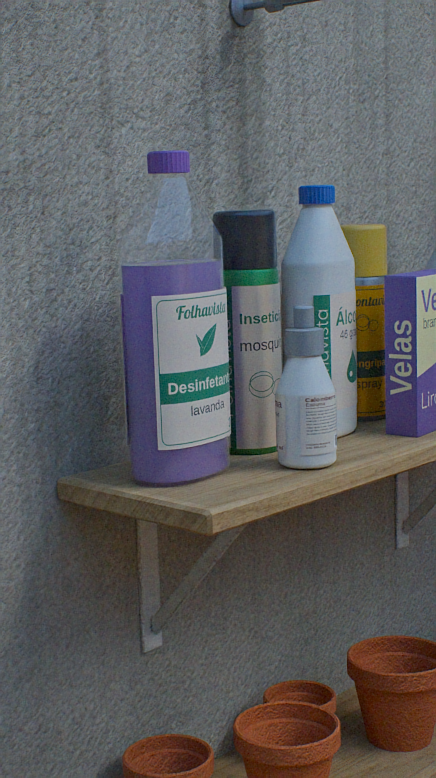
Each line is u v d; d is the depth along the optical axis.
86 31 0.977
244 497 0.910
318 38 1.192
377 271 1.169
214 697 1.167
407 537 1.382
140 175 1.034
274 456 1.047
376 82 1.268
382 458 1.029
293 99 1.172
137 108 1.025
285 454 0.994
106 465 1.036
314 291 1.078
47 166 0.960
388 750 1.176
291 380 0.983
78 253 0.992
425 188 1.352
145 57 1.026
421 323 1.093
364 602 1.338
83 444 1.015
